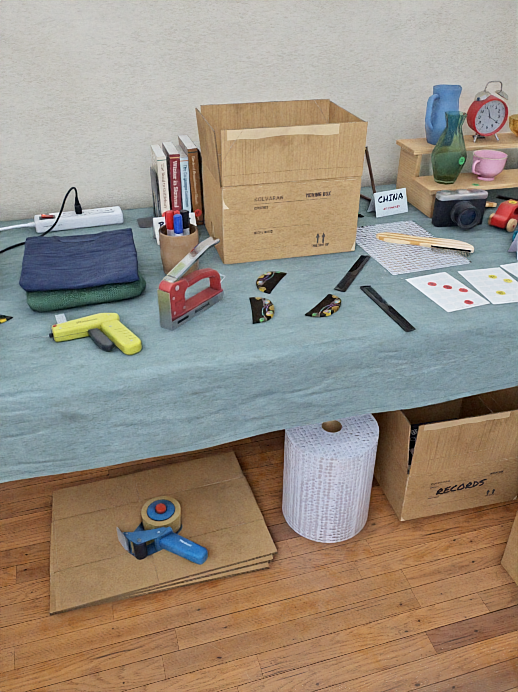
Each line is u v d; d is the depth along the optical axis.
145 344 1.111
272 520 1.732
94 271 1.234
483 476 1.712
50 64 1.464
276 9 1.541
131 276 1.208
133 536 1.583
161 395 1.072
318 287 1.299
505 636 1.445
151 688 1.340
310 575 1.582
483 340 1.224
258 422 1.169
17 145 1.534
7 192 1.584
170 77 1.553
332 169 1.331
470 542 1.672
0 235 1.520
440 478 1.674
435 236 1.529
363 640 1.435
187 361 1.067
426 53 1.706
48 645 1.421
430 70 1.735
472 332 1.204
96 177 1.628
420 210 1.672
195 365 1.067
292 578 1.574
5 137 1.517
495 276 1.343
